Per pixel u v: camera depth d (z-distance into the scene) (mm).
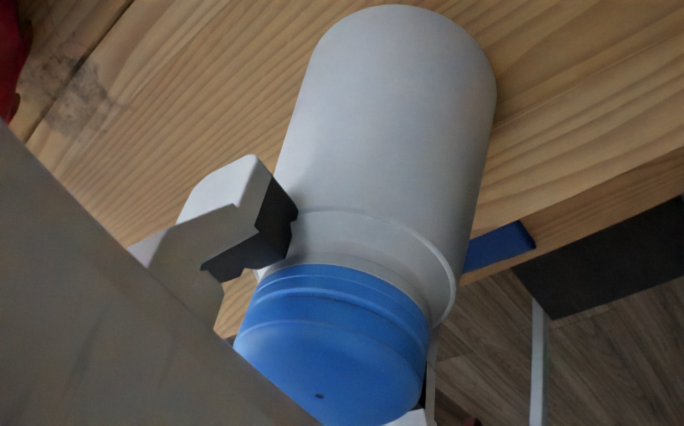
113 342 56
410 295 110
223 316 305
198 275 83
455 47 155
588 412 1677
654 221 796
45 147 242
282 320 101
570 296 952
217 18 180
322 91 144
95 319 55
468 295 1396
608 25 151
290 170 128
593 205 571
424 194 119
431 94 138
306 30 177
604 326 1370
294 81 192
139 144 228
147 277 65
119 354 56
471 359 1589
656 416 1630
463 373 1648
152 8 181
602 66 161
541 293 963
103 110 219
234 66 192
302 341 99
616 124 174
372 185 116
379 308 104
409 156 123
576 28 155
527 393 1660
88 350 53
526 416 1761
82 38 196
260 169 109
